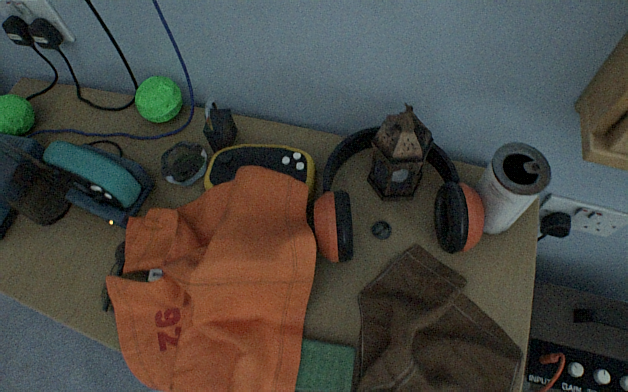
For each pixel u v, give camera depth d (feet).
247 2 1.442
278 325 1.447
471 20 1.209
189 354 1.400
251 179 1.569
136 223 1.724
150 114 1.877
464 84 1.467
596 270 2.440
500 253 1.529
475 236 1.361
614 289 2.608
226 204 1.620
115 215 1.659
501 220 1.442
